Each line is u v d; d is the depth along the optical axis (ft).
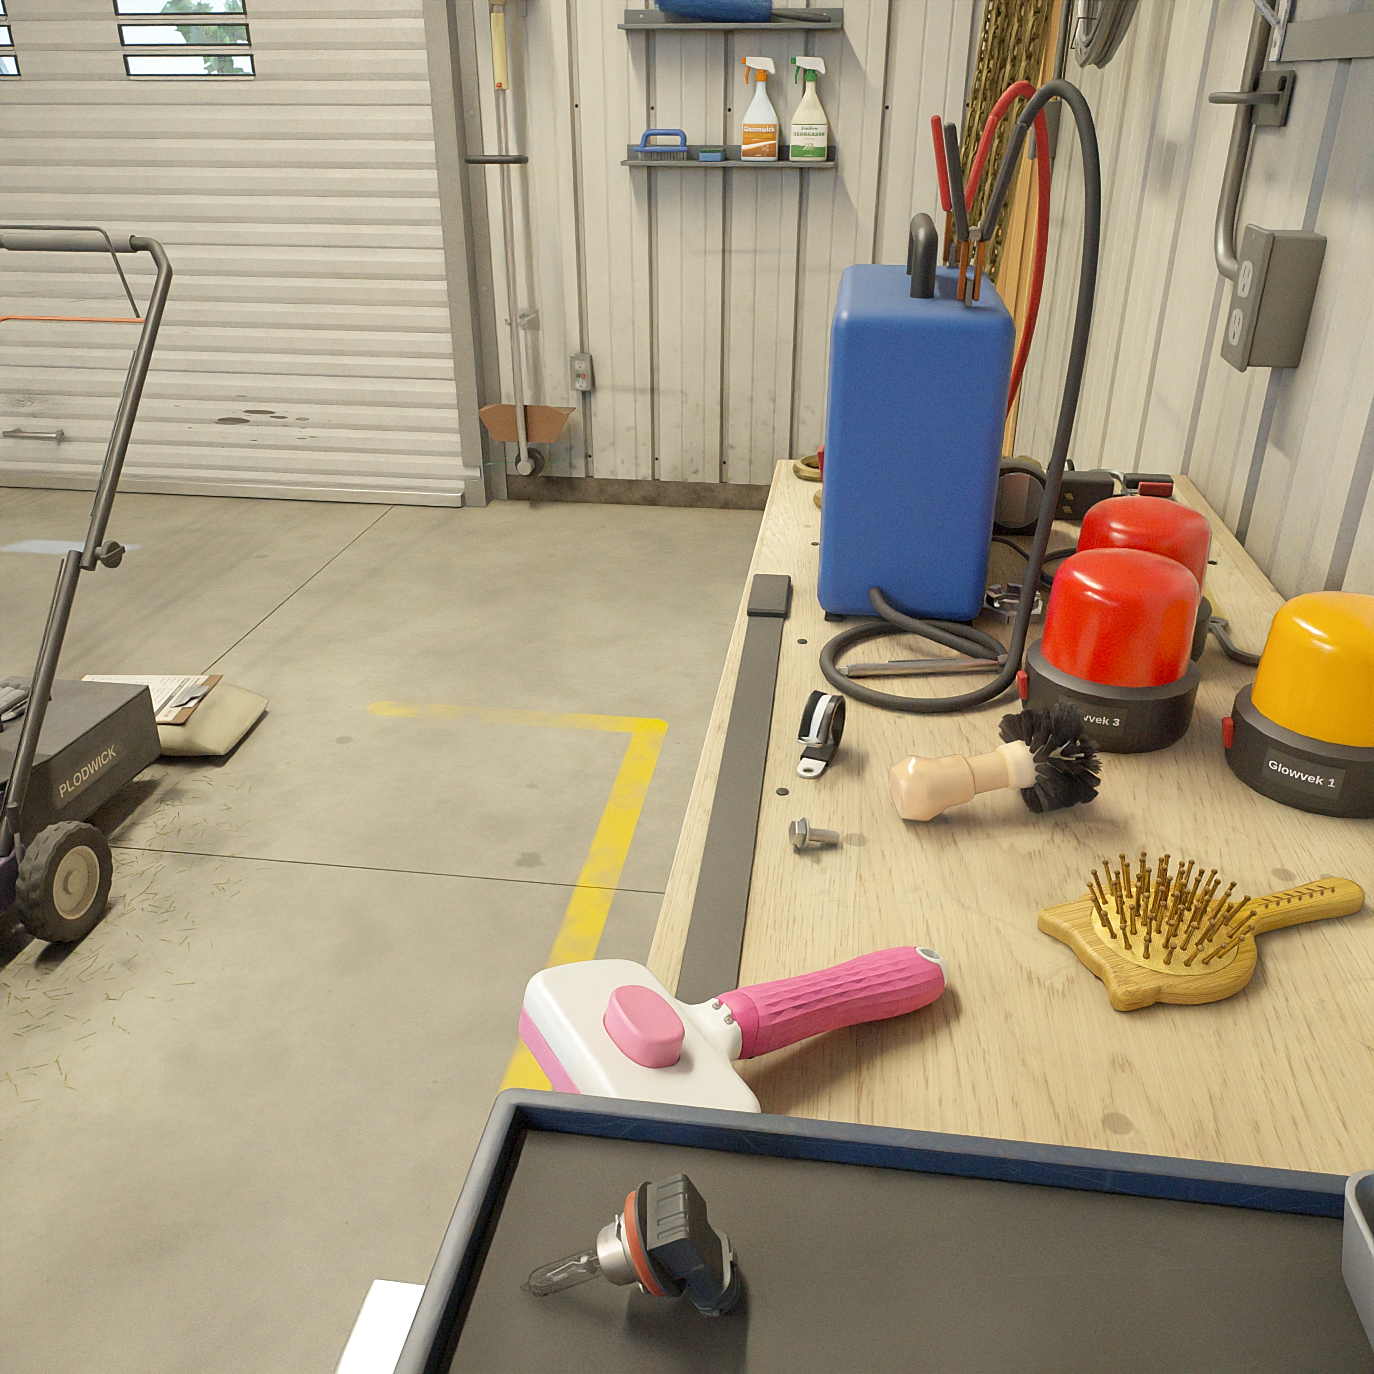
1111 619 2.415
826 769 2.451
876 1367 1.104
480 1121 5.436
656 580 11.354
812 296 12.124
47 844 6.291
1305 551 3.173
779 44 11.159
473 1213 1.215
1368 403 2.836
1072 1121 1.620
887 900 2.058
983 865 2.150
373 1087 5.620
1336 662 2.199
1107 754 2.506
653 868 7.188
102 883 6.727
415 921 6.733
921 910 2.033
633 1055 1.520
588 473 13.356
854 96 11.266
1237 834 2.239
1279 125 3.512
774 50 11.187
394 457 13.250
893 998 1.741
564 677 9.499
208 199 12.334
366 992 6.207
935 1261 1.203
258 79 11.785
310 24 11.490
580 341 12.667
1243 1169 1.264
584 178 11.920
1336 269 3.081
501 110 11.229
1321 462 3.098
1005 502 3.658
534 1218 1.248
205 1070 5.716
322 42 11.539
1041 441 7.731
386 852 7.337
